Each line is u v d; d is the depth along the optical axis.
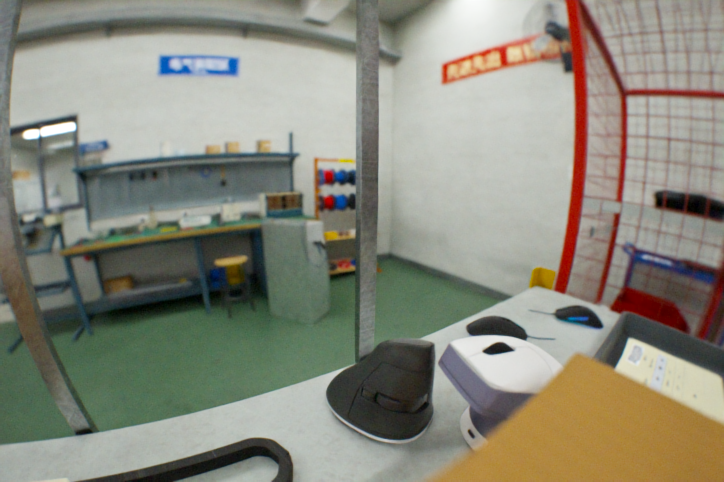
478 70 2.273
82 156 1.826
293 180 3.098
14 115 1.272
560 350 0.284
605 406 0.053
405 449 0.179
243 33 2.286
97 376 1.328
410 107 3.241
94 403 1.109
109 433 0.159
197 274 2.829
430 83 2.860
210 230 2.129
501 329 0.312
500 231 2.523
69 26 1.216
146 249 2.460
